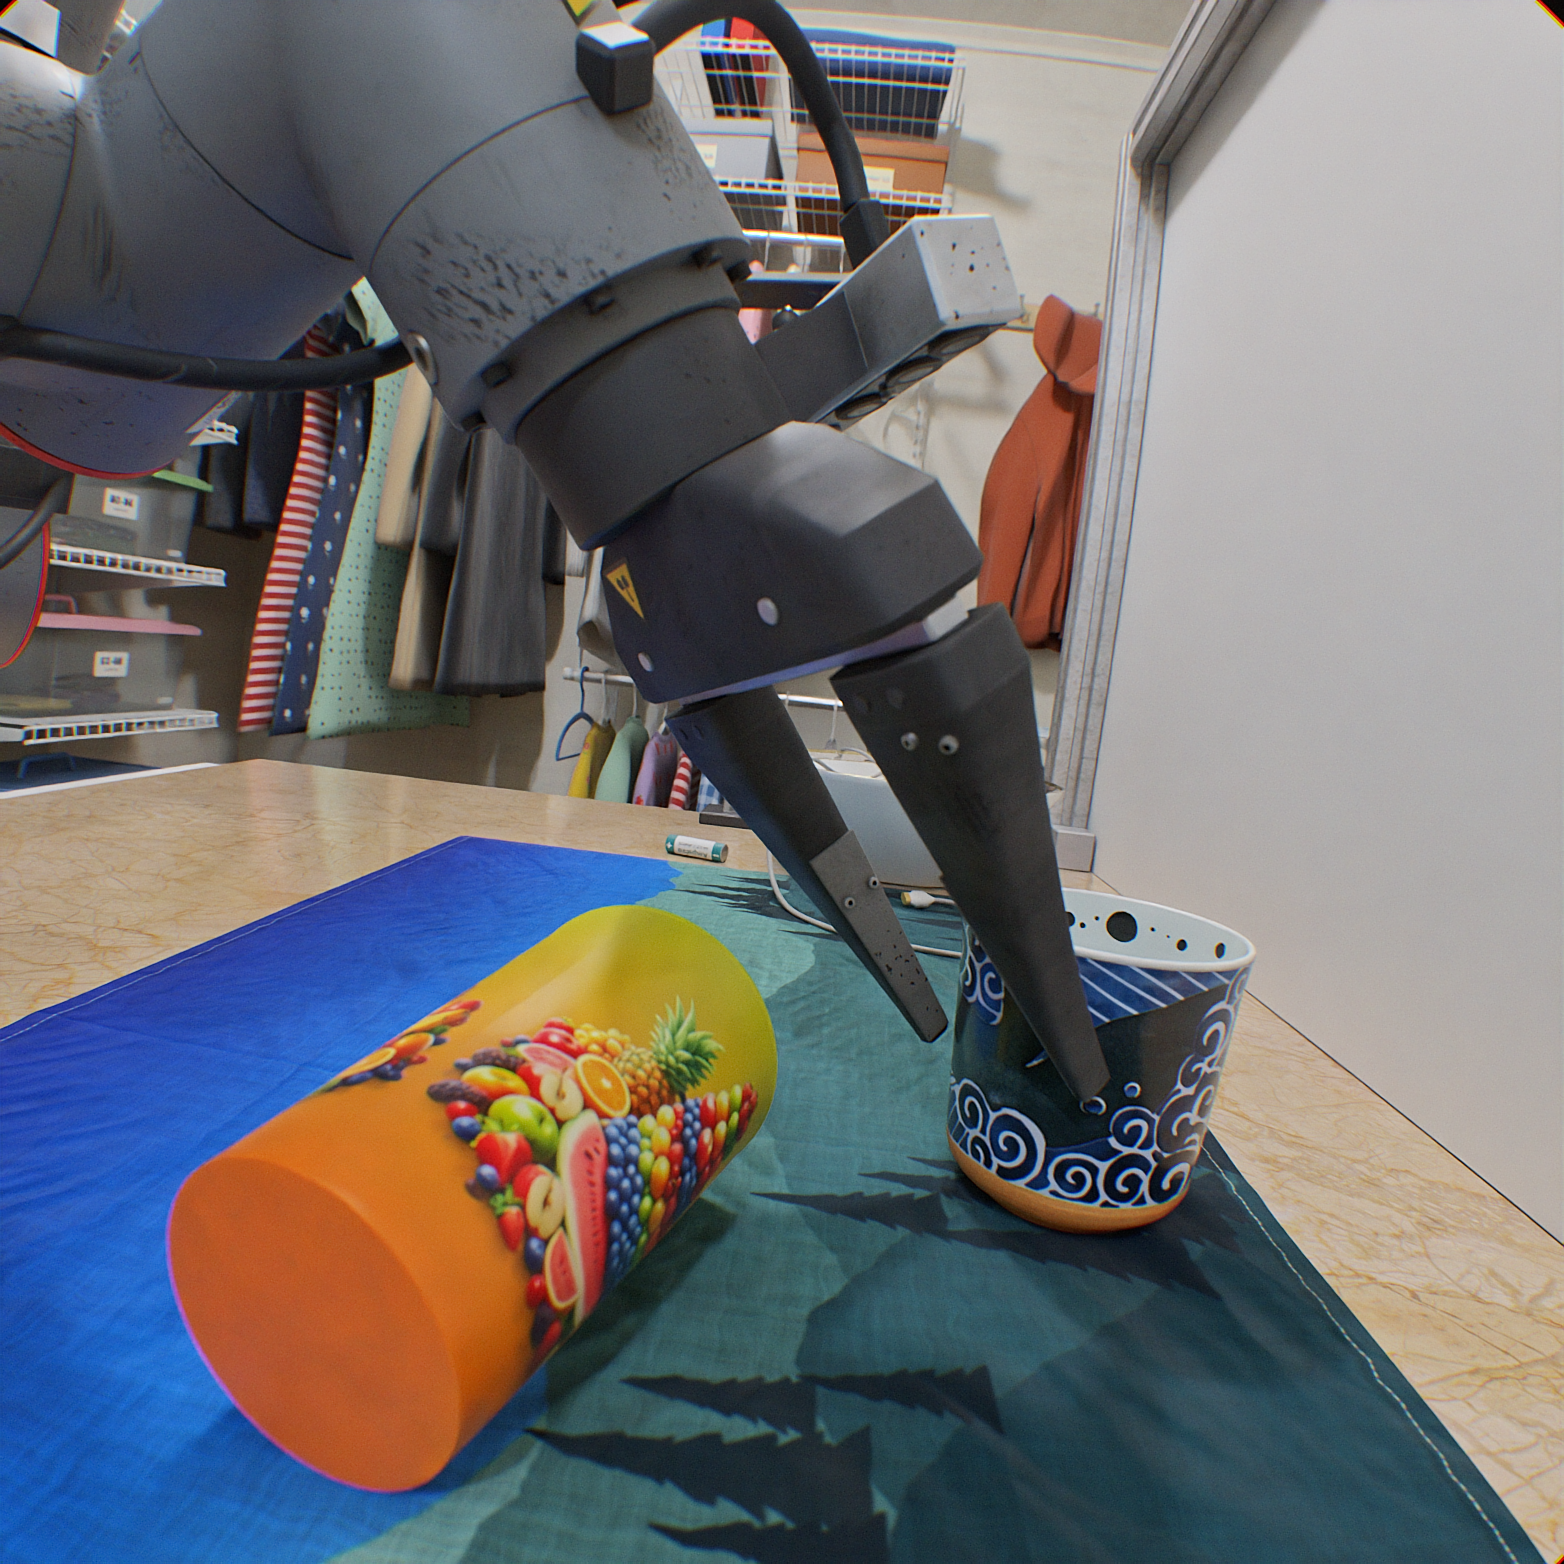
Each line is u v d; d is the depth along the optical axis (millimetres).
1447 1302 234
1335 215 489
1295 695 506
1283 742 515
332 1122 151
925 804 195
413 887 547
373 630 1754
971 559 172
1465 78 354
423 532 1598
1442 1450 176
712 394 191
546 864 644
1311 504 506
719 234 185
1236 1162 313
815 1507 159
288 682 1646
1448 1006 344
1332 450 485
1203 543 669
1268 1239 263
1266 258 586
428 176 167
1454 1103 331
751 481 177
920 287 202
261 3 160
